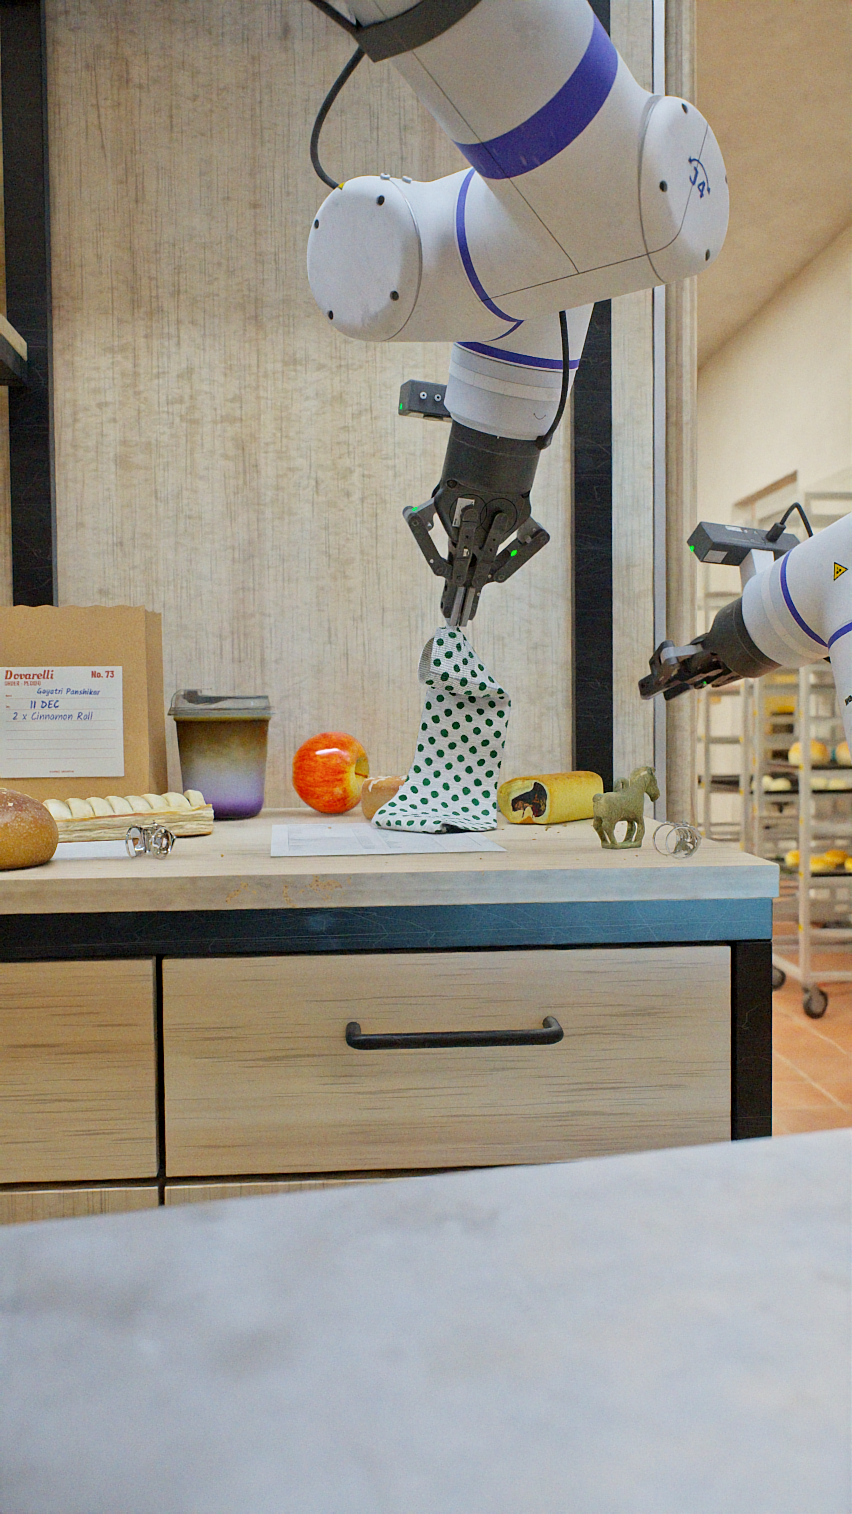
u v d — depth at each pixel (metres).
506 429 0.950
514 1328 0.312
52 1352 0.302
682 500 1.384
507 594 1.307
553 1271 0.343
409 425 1.293
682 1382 0.286
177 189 1.266
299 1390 0.284
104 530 1.274
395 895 0.788
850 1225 0.371
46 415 1.241
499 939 0.806
